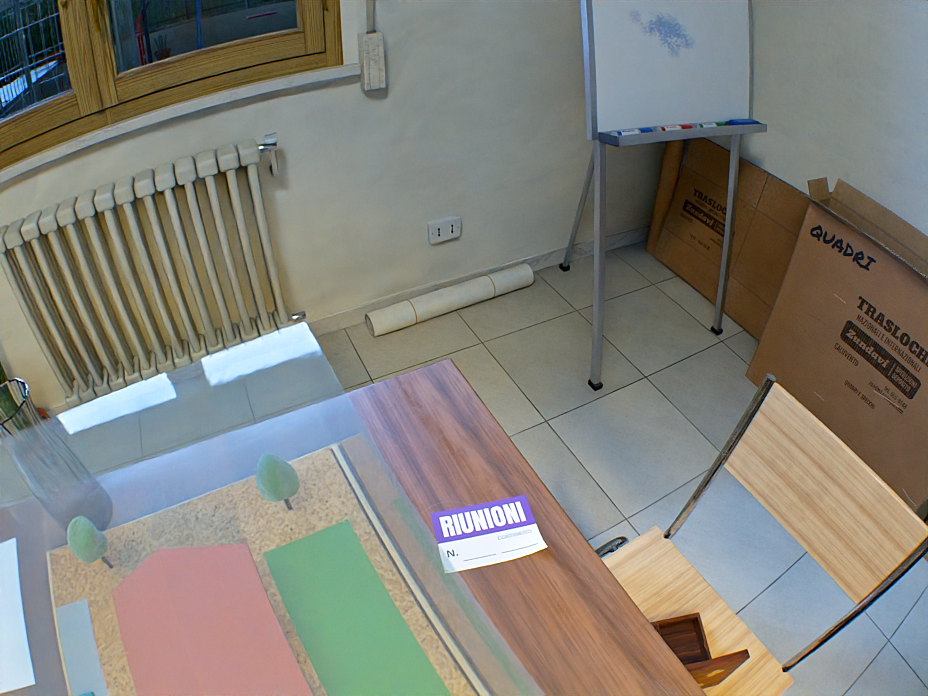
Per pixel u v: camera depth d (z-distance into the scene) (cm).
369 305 196.2
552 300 211.1
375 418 67.4
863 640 102.6
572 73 176.7
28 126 101.1
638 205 233.2
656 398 172.7
